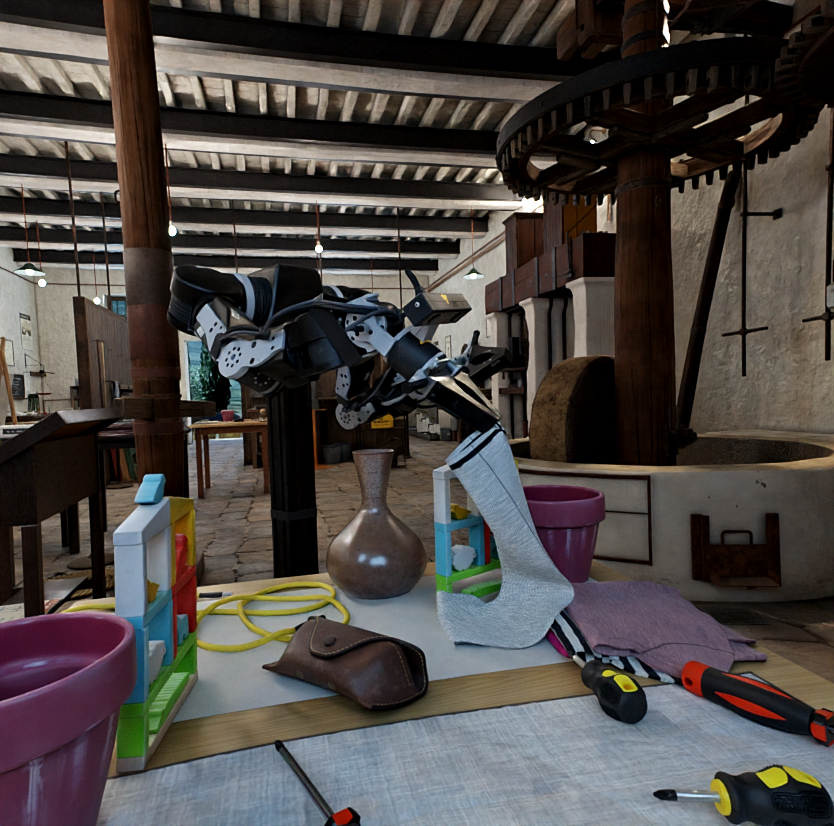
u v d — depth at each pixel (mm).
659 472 2776
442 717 515
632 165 3653
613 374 3973
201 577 3358
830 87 2938
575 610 657
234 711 541
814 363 4358
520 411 7756
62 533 4227
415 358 699
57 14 4586
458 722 507
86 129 6176
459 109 6478
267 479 6200
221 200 9078
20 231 10320
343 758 464
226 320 882
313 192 8165
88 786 371
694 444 4487
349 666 541
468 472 658
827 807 375
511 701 539
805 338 4419
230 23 4846
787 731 490
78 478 2472
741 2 3677
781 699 485
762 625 2474
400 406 1173
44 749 334
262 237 11132
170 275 3199
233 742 494
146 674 466
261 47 4858
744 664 603
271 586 884
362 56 5080
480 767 448
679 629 631
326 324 745
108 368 7510
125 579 459
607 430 3927
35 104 6000
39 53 4934
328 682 545
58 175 7510
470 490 659
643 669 585
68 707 342
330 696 559
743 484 2717
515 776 437
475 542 777
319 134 6596
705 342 5376
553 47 5578
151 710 508
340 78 5260
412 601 797
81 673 350
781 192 4587
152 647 494
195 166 7767
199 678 607
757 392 4846
